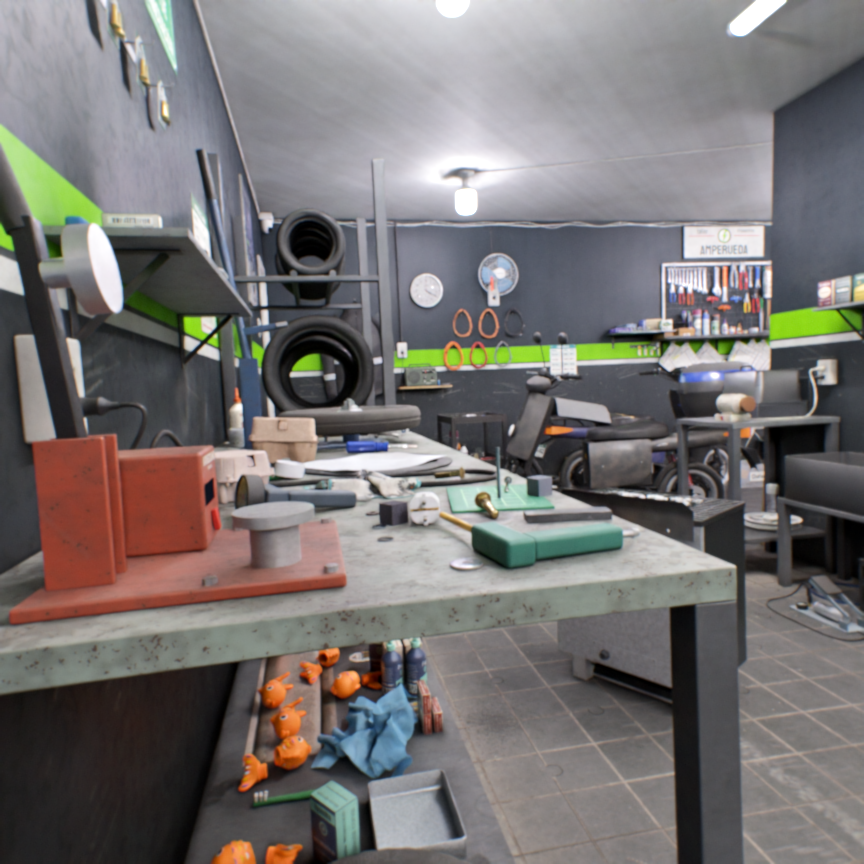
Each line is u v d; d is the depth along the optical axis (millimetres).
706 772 535
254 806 1268
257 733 1535
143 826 1036
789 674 2091
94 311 509
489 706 1951
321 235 2440
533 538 557
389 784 1274
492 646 2386
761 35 2590
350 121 3181
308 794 1284
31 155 752
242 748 1477
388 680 1644
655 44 2602
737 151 3901
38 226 505
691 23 2468
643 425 3879
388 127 3272
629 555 570
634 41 2570
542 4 2288
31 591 548
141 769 1036
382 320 2262
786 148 3276
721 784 539
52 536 504
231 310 1486
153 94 1433
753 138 3703
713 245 5618
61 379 506
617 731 1790
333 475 1162
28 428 678
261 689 1656
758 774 1587
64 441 501
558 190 4482
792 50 2727
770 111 3338
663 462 4969
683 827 566
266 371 2241
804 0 2373
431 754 1415
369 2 2229
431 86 2852
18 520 657
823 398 3121
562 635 2101
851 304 2709
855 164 2890
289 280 2188
